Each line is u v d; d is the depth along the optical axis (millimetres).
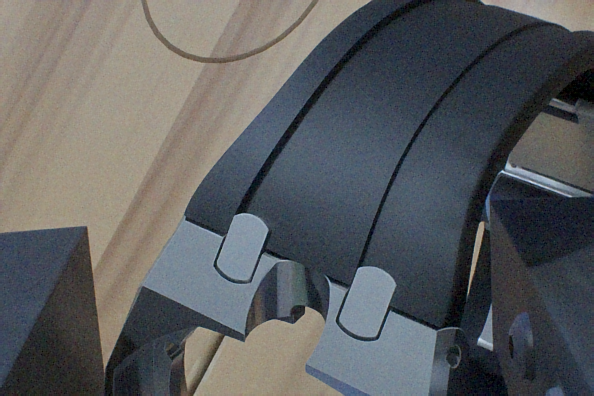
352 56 120
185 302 117
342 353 109
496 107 112
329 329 109
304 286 114
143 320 122
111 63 434
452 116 113
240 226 115
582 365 90
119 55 434
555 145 156
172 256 118
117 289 406
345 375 108
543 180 162
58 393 113
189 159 409
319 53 120
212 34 420
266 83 405
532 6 374
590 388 87
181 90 418
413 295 106
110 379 131
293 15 408
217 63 415
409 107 114
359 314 108
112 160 422
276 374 374
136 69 429
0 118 448
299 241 112
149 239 407
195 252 117
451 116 113
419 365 105
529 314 111
